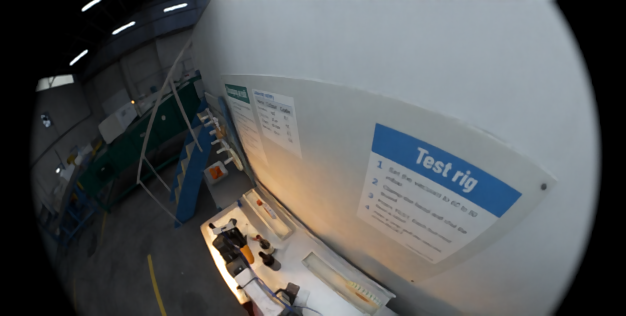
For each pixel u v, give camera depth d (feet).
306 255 2.701
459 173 0.588
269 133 1.920
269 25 1.019
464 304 0.853
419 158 0.732
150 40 21.703
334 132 1.108
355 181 1.214
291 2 0.768
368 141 0.933
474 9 0.237
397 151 0.815
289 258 2.763
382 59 0.657
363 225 1.458
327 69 0.921
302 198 2.258
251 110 1.984
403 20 0.475
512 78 0.262
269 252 2.698
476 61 0.356
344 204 1.510
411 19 0.450
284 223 3.263
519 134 0.317
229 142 4.037
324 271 2.503
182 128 9.219
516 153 0.328
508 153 0.361
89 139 13.439
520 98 0.264
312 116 1.186
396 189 0.948
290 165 1.950
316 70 0.985
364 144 0.968
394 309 2.493
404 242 1.127
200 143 5.788
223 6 1.274
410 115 0.664
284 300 1.565
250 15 1.085
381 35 0.587
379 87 0.755
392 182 0.946
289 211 3.502
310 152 1.467
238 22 1.261
